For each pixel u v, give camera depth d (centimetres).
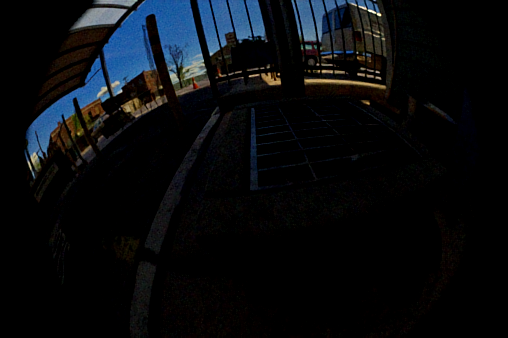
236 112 46.7
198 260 27.1
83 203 53.2
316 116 35.5
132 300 15.8
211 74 95.4
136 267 24.7
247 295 20.2
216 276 23.9
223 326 14.8
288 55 43.3
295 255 18.6
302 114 39.1
